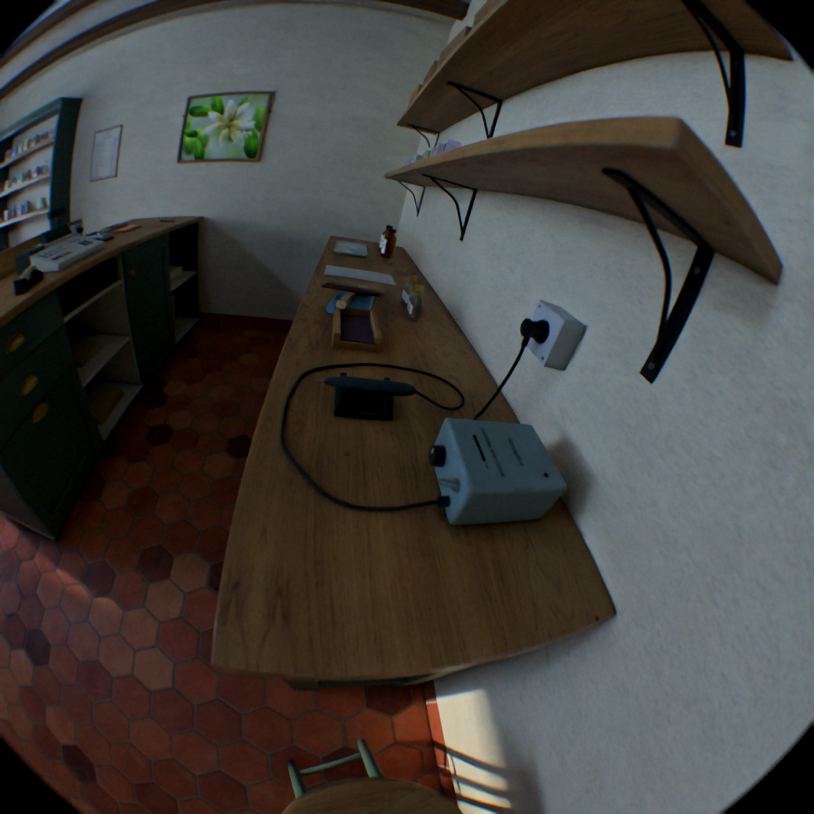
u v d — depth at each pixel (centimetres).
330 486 37.5
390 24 115.3
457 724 54.4
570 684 30.6
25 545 59.8
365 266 125.5
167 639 68.5
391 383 49.1
